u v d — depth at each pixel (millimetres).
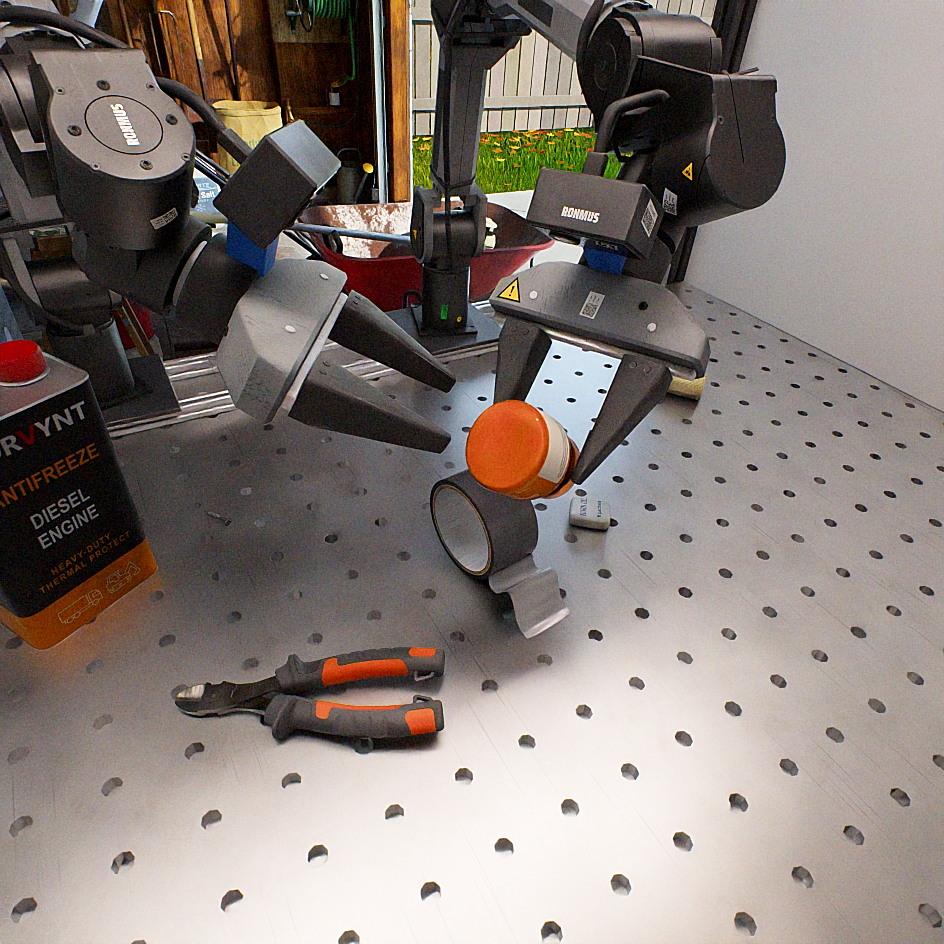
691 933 369
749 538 633
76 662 486
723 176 368
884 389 884
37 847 386
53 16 352
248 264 359
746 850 406
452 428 755
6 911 360
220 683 465
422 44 5510
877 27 789
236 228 346
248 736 447
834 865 401
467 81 686
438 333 877
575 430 765
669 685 497
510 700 480
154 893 370
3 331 2033
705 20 6545
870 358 907
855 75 824
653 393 415
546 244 2195
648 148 435
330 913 367
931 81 756
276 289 371
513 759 444
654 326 411
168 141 296
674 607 559
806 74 877
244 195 318
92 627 511
